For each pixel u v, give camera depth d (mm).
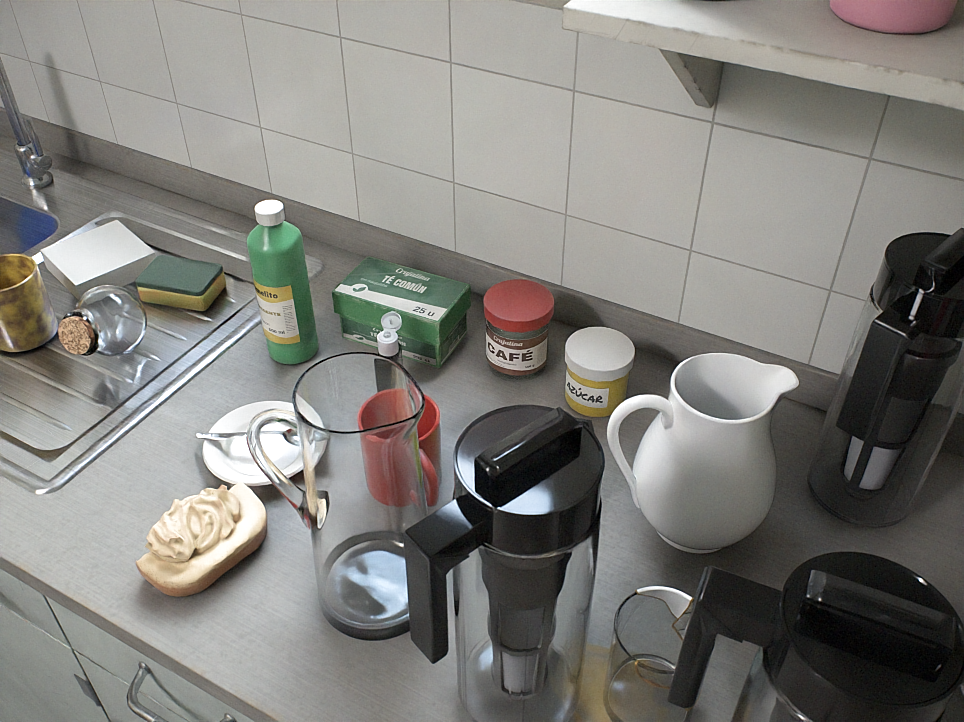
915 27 649
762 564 868
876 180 857
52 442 1000
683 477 801
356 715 755
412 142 1112
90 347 1044
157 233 1308
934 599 511
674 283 1038
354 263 1249
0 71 1294
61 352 1113
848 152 855
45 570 866
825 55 630
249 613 830
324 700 765
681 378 822
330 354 1104
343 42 1077
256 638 810
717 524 810
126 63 1291
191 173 1346
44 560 875
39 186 1398
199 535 847
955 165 814
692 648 558
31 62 1399
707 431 772
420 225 1185
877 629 496
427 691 771
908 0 637
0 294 1054
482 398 1044
